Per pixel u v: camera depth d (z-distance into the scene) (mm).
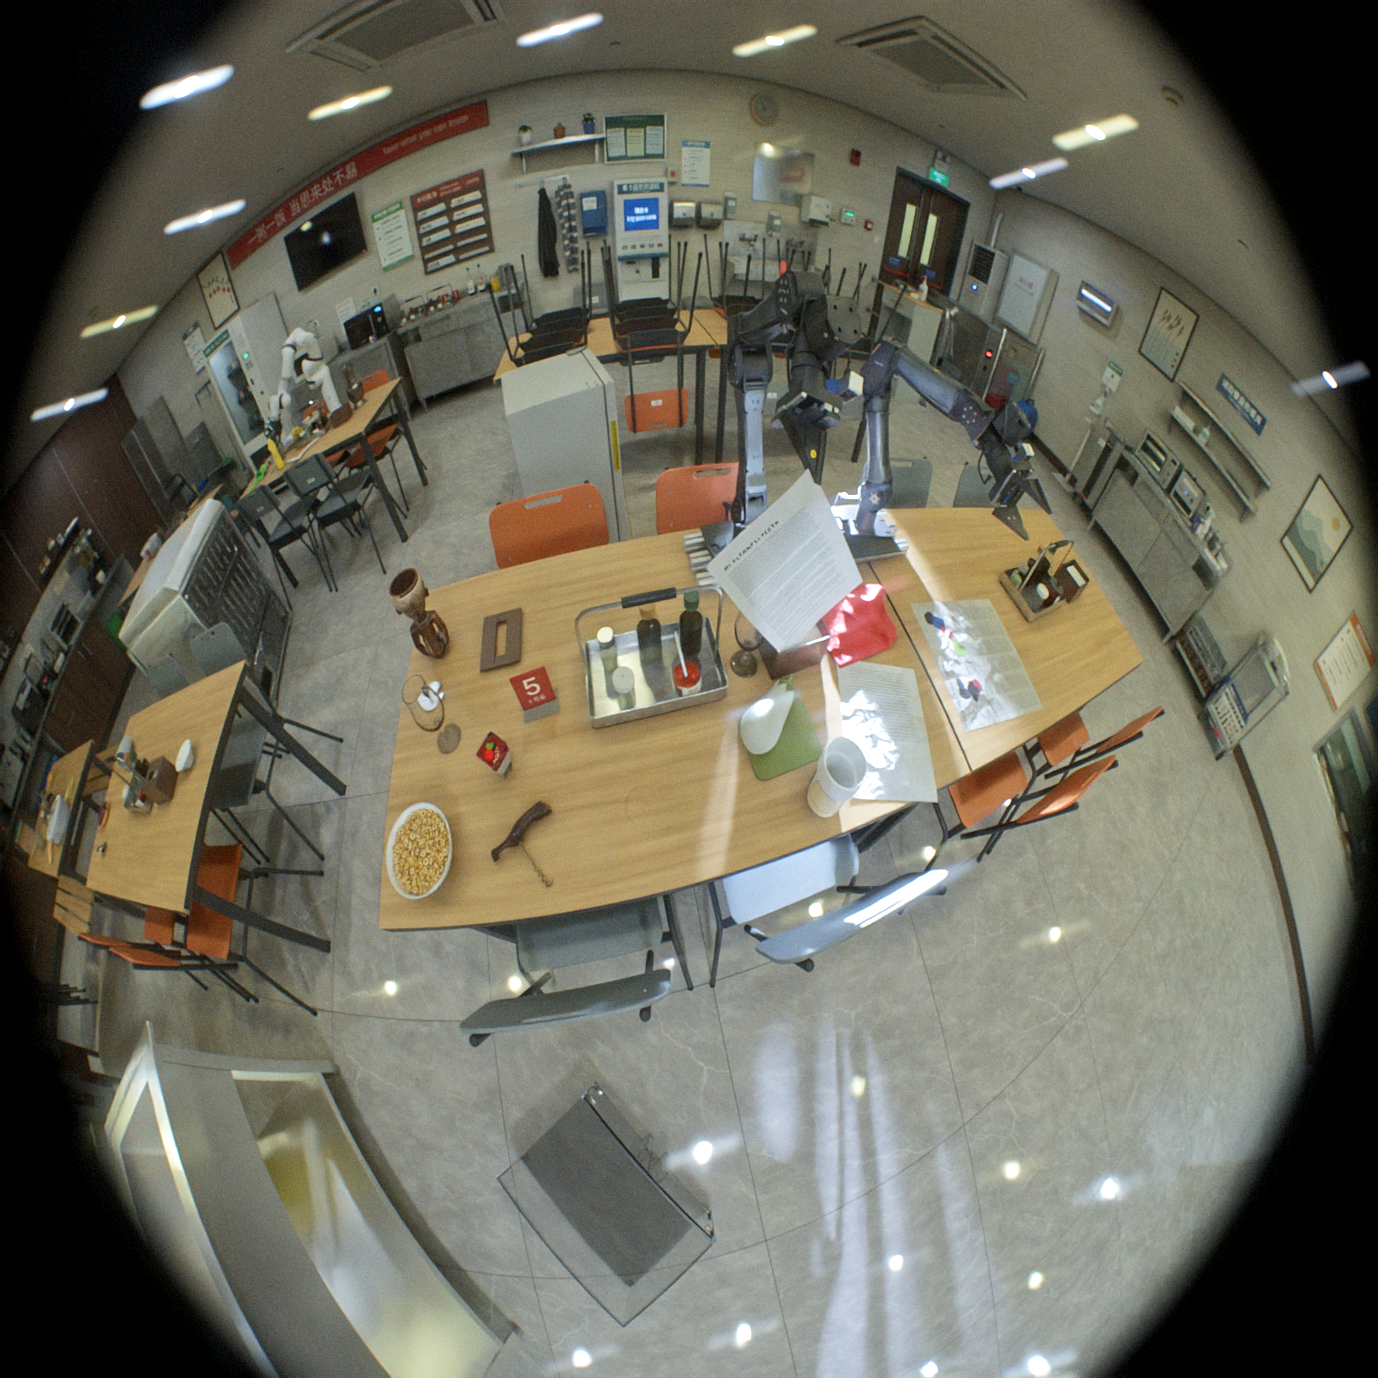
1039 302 2712
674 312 2156
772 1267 660
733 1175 842
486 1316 488
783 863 944
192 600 991
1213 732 1497
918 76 1142
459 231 2545
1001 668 866
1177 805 1271
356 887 1223
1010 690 831
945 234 3317
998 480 639
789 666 826
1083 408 2732
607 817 695
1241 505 1070
